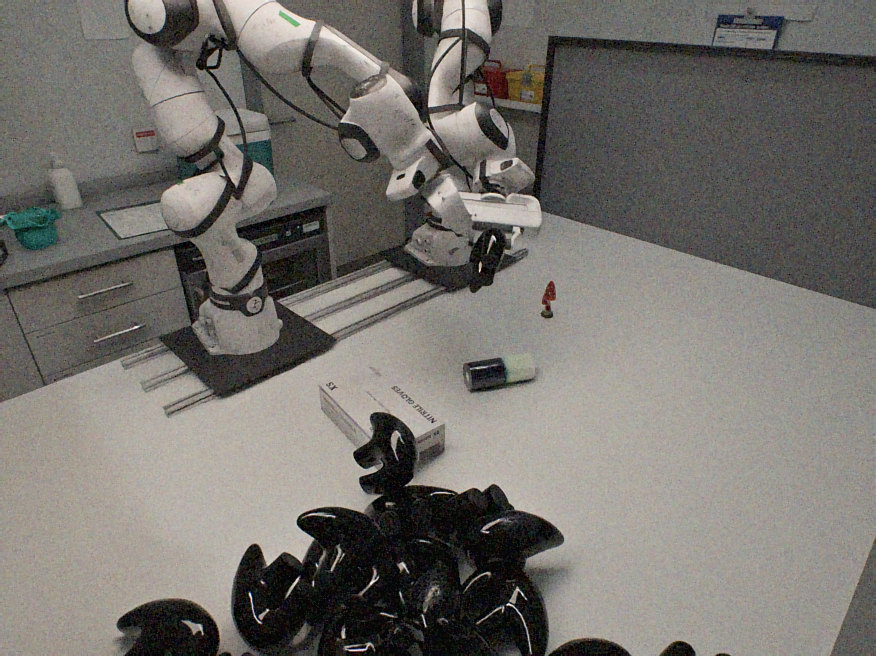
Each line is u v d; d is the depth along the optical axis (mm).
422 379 1221
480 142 1143
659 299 1556
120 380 1206
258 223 2049
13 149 1919
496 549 756
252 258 1184
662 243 1883
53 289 1619
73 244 1695
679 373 1250
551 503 926
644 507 920
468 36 1178
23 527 873
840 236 1518
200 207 1045
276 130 2658
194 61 1067
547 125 2036
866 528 889
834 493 951
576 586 796
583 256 1809
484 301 1535
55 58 1909
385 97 908
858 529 887
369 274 1659
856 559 839
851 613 714
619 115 1834
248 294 1201
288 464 996
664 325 1433
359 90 920
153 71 1020
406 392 1074
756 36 2040
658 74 1704
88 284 1680
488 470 989
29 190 1993
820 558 840
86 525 878
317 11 2586
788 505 927
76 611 756
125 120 2124
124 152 2161
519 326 1421
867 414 1133
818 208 1532
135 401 1144
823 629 745
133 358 1242
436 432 994
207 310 1259
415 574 743
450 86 1251
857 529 887
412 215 3396
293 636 692
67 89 1963
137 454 1013
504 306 1512
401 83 1020
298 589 700
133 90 2106
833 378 1240
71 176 1933
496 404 1149
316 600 727
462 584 758
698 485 963
